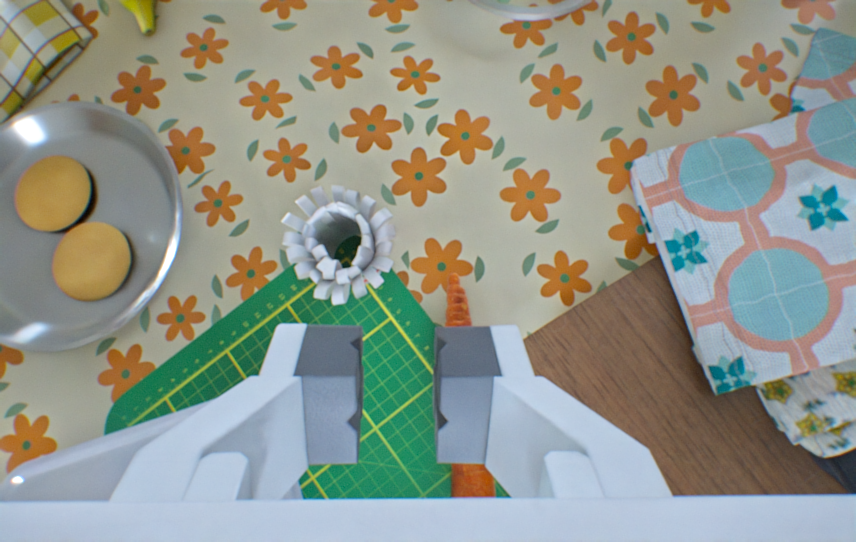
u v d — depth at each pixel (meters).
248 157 0.416
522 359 0.093
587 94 0.405
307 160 0.412
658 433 0.364
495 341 0.098
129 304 0.401
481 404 0.092
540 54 0.413
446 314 0.370
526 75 0.411
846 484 0.341
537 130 0.403
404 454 0.370
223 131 0.421
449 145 0.406
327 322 0.388
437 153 0.406
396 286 0.389
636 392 0.369
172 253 0.387
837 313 0.341
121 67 0.436
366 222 0.336
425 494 0.365
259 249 0.403
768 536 0.054
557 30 0.415
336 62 0.424
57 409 0.394
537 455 0.084
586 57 0.410
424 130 0.410
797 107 0.381
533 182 0.397
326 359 0.092
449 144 0.406
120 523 0.053
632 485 0.069
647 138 0.396
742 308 0.355
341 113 0.417
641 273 0.382
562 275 0.385
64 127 0.423
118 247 0.402
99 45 0.441
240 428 0.078
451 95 0.413
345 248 0.396
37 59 0.426
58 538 0.051
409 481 0.367
